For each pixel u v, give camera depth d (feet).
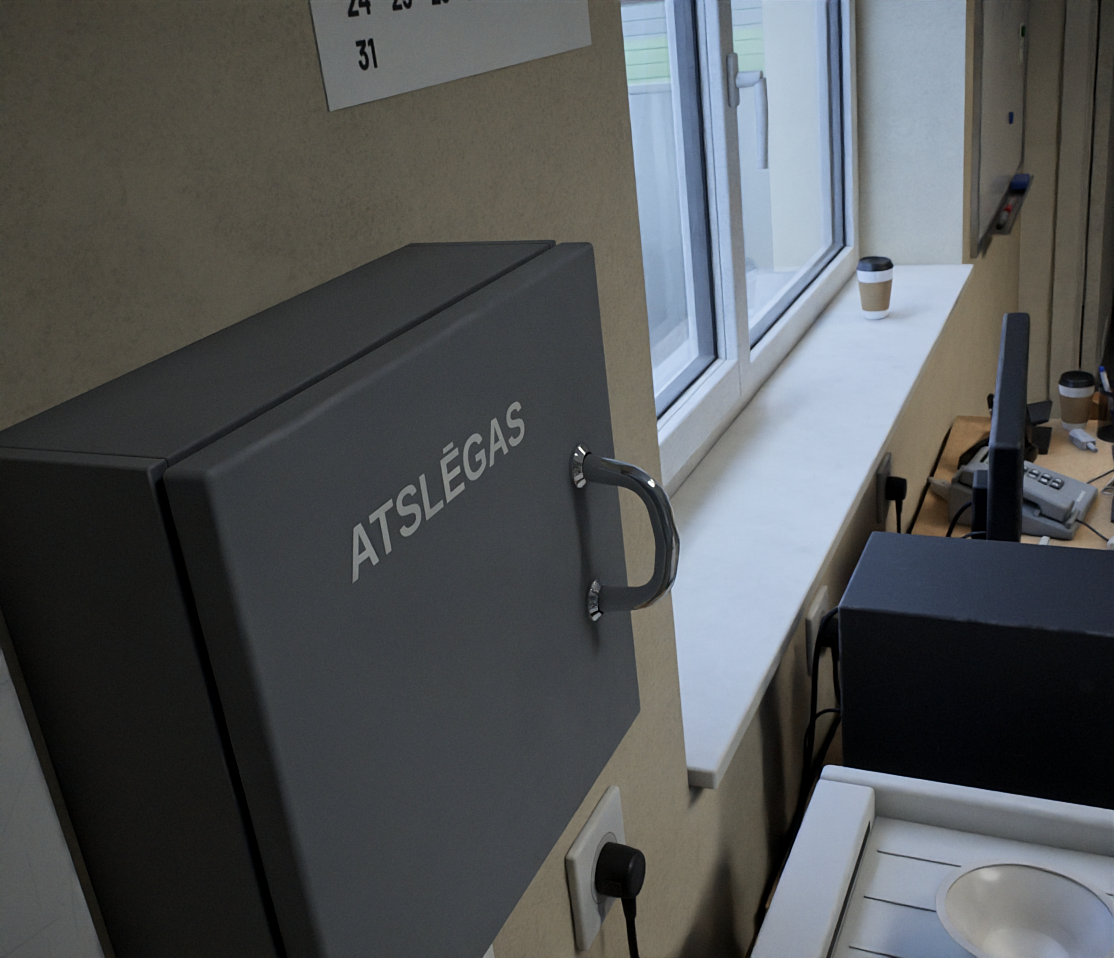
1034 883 3.036
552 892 2.669
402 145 1.938
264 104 1.628
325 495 1.253
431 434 1.437
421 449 1.419
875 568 3.993
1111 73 11.842
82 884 1.423
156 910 1.397
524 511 1.676
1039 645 3.571
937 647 3.712
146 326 1.459
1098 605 3.620
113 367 1.415
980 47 8.138
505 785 1.677
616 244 2.764
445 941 1.549
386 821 1.401
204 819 1.289
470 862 1.597
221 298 1.576
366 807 1.361
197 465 1.114
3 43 1.251
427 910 1.502
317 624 1.255
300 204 1.712
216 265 1.563
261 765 1.219
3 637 1.299
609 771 2.934
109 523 1.164
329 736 1.287
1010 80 10.154
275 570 1.186
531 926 2.580
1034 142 12.027
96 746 1.318
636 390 2.935
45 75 1.301
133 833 1.355
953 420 8.460
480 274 1.699
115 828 1.366
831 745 5.026
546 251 1.807
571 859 2.703
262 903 1.309
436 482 1.455
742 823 4.072
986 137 8.857
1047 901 3.007
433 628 1.471
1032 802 3.336
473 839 1.601
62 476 1.165
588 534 1.885
